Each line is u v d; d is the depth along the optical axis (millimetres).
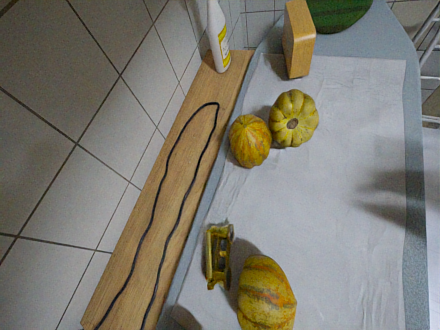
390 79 373
